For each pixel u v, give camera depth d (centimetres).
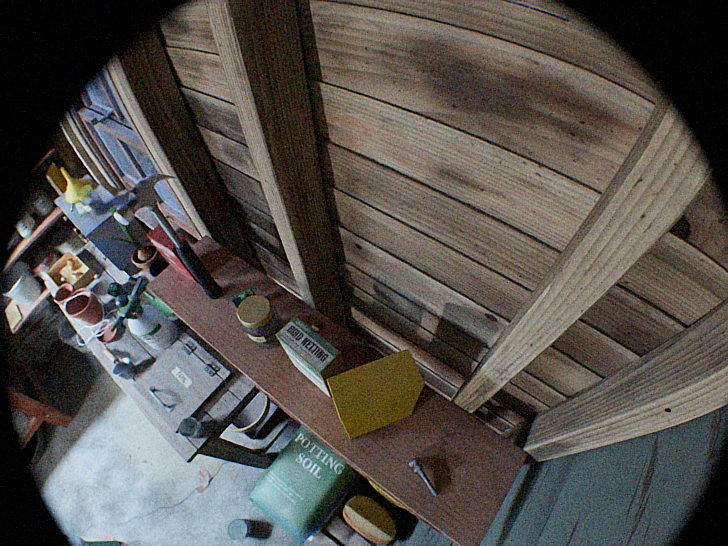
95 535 159.8
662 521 24.4
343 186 51.3
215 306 75.6
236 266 81.1
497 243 40.4
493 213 38.0
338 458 148.5
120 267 133.1
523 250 38.6
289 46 33.3
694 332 28.7
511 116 28.1
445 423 62.6
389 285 65.9
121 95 53.4
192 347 120.4
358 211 53.3
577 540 34.7
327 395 65.4
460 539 53.1
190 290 77.9
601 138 24.5
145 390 112.6
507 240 39.0
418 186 41.3
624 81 20.2
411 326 72.3
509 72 25.1
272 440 168.8
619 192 19.0
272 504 140.9
